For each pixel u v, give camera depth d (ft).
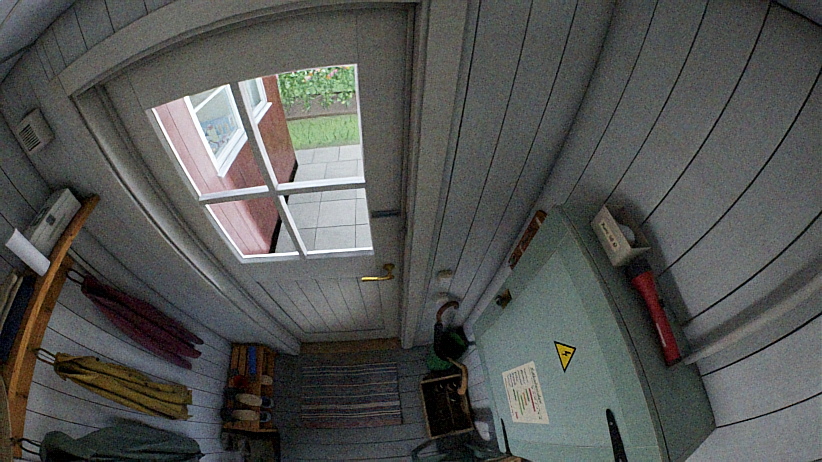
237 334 4.326
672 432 0.546
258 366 4.491
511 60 1.279
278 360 5.453
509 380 1.987
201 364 3.550
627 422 0.728
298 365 5.438
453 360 4.022
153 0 0.598
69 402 0.854
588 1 0.934
